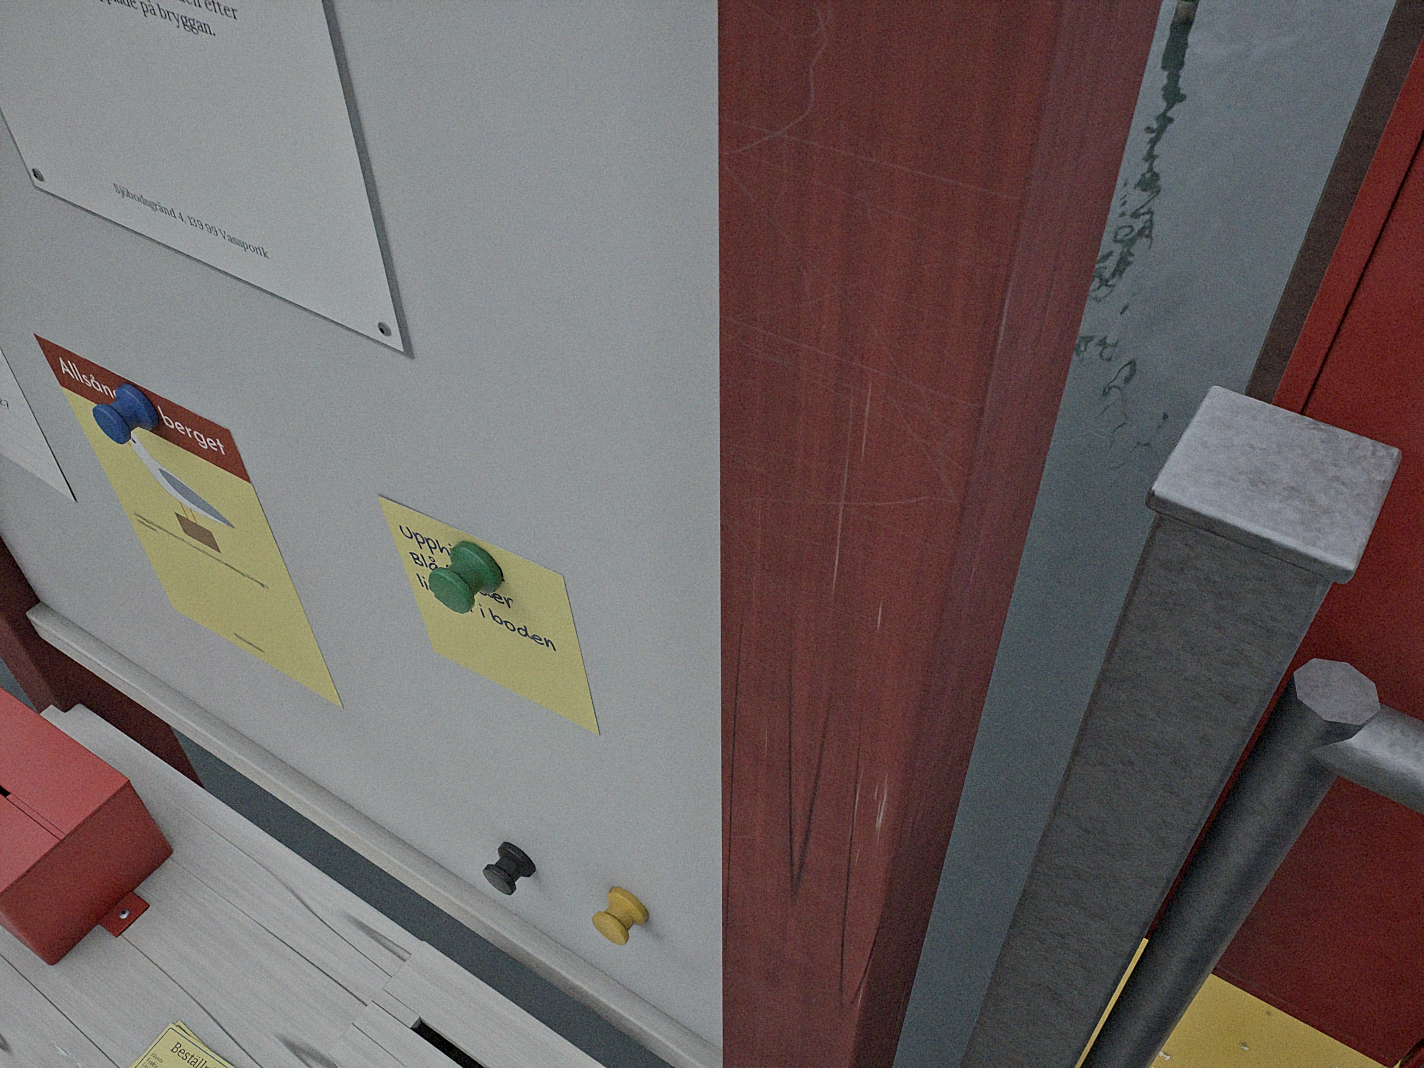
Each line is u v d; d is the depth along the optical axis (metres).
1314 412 0.492
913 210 0.249
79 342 0.603
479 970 2.345
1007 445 0.306
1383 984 0.679
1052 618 2.922
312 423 0.517
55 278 0.572
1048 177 0.242
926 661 0.337
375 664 0.645
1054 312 0.292
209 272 0.487
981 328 0.257
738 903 0.504
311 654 0.689
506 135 0.344
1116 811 0.540
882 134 0.242
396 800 0.766
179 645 0.823
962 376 0.268
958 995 2.298
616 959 0.718
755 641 0.378
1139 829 0.538
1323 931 0.680
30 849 0.830
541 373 0.404
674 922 0.633
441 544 0.518
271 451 0.556
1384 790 0.468
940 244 0.250
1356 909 0.654
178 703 0.893
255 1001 0.858
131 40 0.415
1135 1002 0.658
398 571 0.559
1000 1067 0.755
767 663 0.382
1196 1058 1.181
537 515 0.460
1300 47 4.944
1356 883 0.642
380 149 0.379
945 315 0.260
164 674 0.888
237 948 0.885
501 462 0.452
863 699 0.364
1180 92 4.699
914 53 0.227
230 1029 0.845
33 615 0.953
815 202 0.261
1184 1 5.044
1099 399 3.468
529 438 0.431
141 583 0.786
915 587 0.320
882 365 0.279
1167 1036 0.678
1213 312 3.740
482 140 0.351
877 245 0.259
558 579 0.480
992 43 0.218
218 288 0.491
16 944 0.889
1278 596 0.420
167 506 0.672
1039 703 2.753
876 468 0.301
